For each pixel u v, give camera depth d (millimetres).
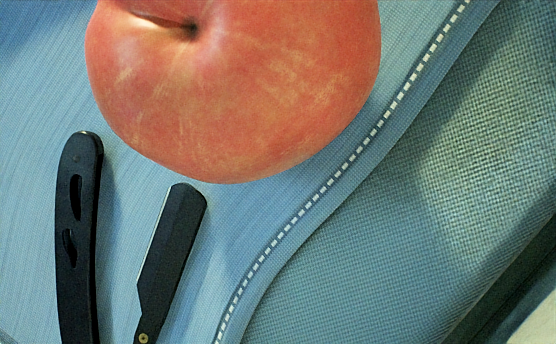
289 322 223
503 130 198
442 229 206
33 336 250
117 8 151
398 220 210
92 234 235
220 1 139
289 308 223
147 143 156
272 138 150
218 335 227
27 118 242
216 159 154
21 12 238
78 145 228
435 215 206
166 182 228
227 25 139
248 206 220
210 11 141
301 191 214
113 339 240
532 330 199
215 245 224
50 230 244
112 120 158
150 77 146
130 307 236
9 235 249
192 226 222
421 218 207
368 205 212
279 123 147
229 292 225
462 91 200
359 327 216
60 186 231
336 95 152
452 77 201
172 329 232
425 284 209
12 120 244
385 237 211
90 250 236
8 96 243
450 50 197
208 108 145
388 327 214
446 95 202
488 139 200
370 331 216
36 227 245
